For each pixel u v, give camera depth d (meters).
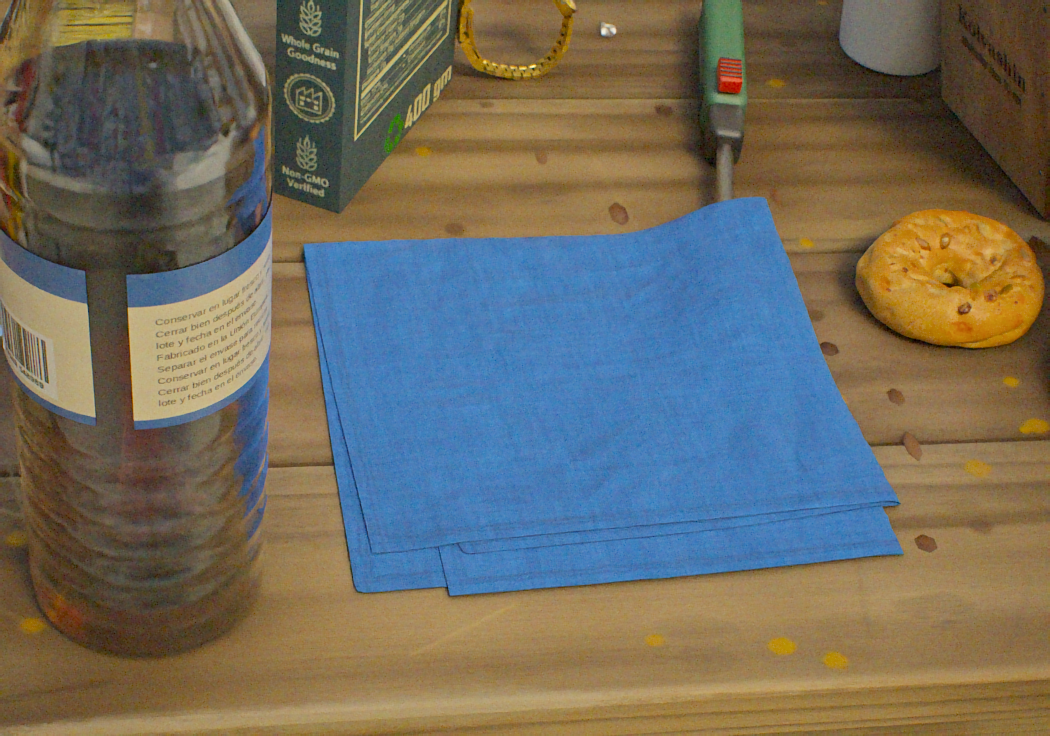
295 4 0.844
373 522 0.759
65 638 0.704
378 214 0.914
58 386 0.611
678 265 0.886
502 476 0.783
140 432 0.620
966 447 0.830
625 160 0.967
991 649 0.744
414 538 0.754
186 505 0.650
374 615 0.726
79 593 0.679
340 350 0.834
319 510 0.765
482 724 0.704
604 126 0.989
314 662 0.707
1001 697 0.742
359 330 0.845
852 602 0.755
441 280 0.874
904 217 0.909
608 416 0.816
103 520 0.649
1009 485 0.815
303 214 0.908
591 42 1.049
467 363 0.833
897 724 0.744
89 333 0.592
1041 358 0.881
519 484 0.780
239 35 0.570
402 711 0.695
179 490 0.643
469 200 0.929
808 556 0.768
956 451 0.828
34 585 0.705
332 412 0.806
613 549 0.761
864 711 0.735
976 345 0.874
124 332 0.591
